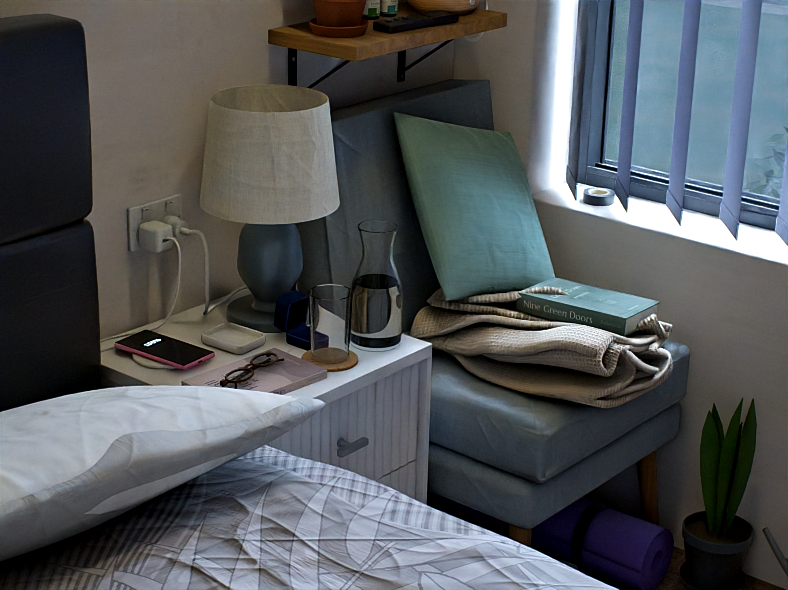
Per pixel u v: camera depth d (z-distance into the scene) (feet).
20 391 7.589
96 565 5.893
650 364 8.921
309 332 8.437
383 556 5.974
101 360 8.165
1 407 7.525
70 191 7.531
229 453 6.278
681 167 9.478
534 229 9.642
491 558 5.989
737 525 9.700
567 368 8.837
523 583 5.850
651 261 9.659
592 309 8.814
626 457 9.221
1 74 7.044
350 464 8.250
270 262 8.488
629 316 8.729
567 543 9.717
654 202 10.103
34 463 5.739
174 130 8.483
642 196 10.163
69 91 7.370
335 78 9.388
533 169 10.139
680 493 9.977
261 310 8.679
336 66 9.368
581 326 8.616
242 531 6.139
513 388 8.744
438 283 9.735
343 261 9.081
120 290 8.470
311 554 5.995
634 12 9.529
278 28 8.863
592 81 10.180
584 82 10.219
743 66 9.146
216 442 6.139
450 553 5.995
